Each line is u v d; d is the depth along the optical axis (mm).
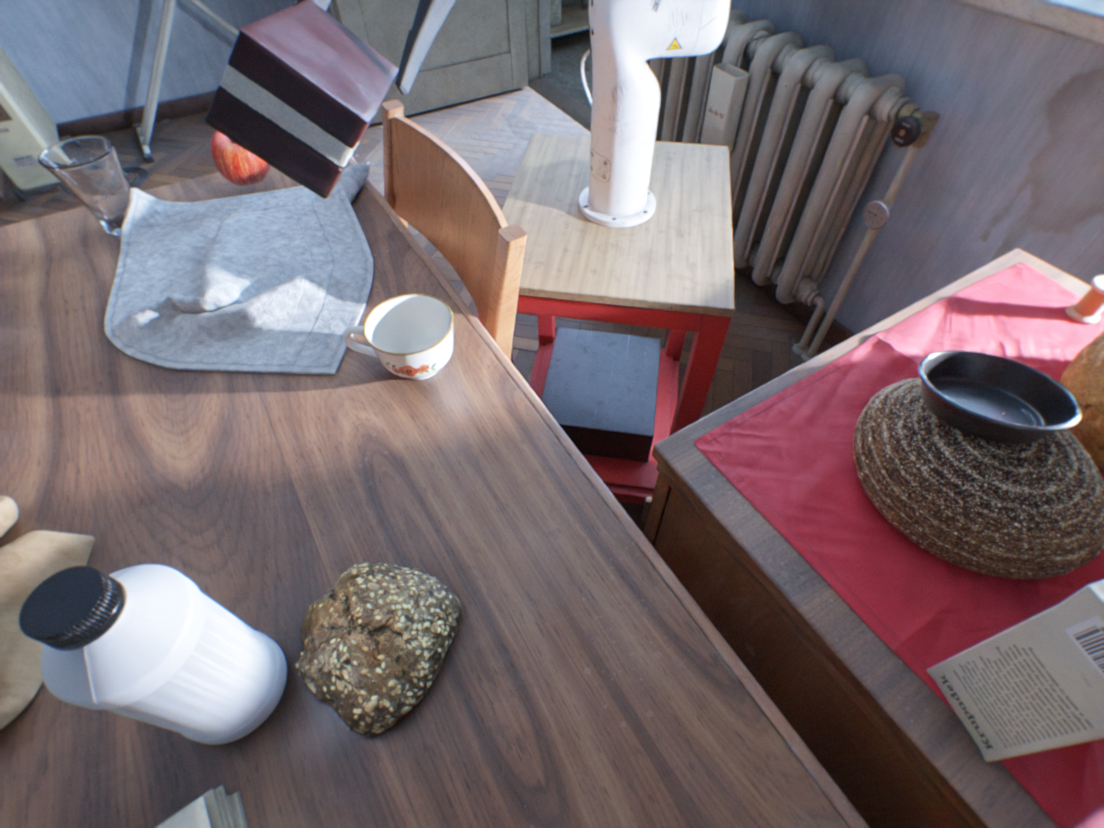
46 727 390
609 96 753
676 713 392
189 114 2604
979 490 391
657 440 1272
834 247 1467
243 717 363
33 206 2138
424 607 406
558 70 2911
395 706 377
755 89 1341
